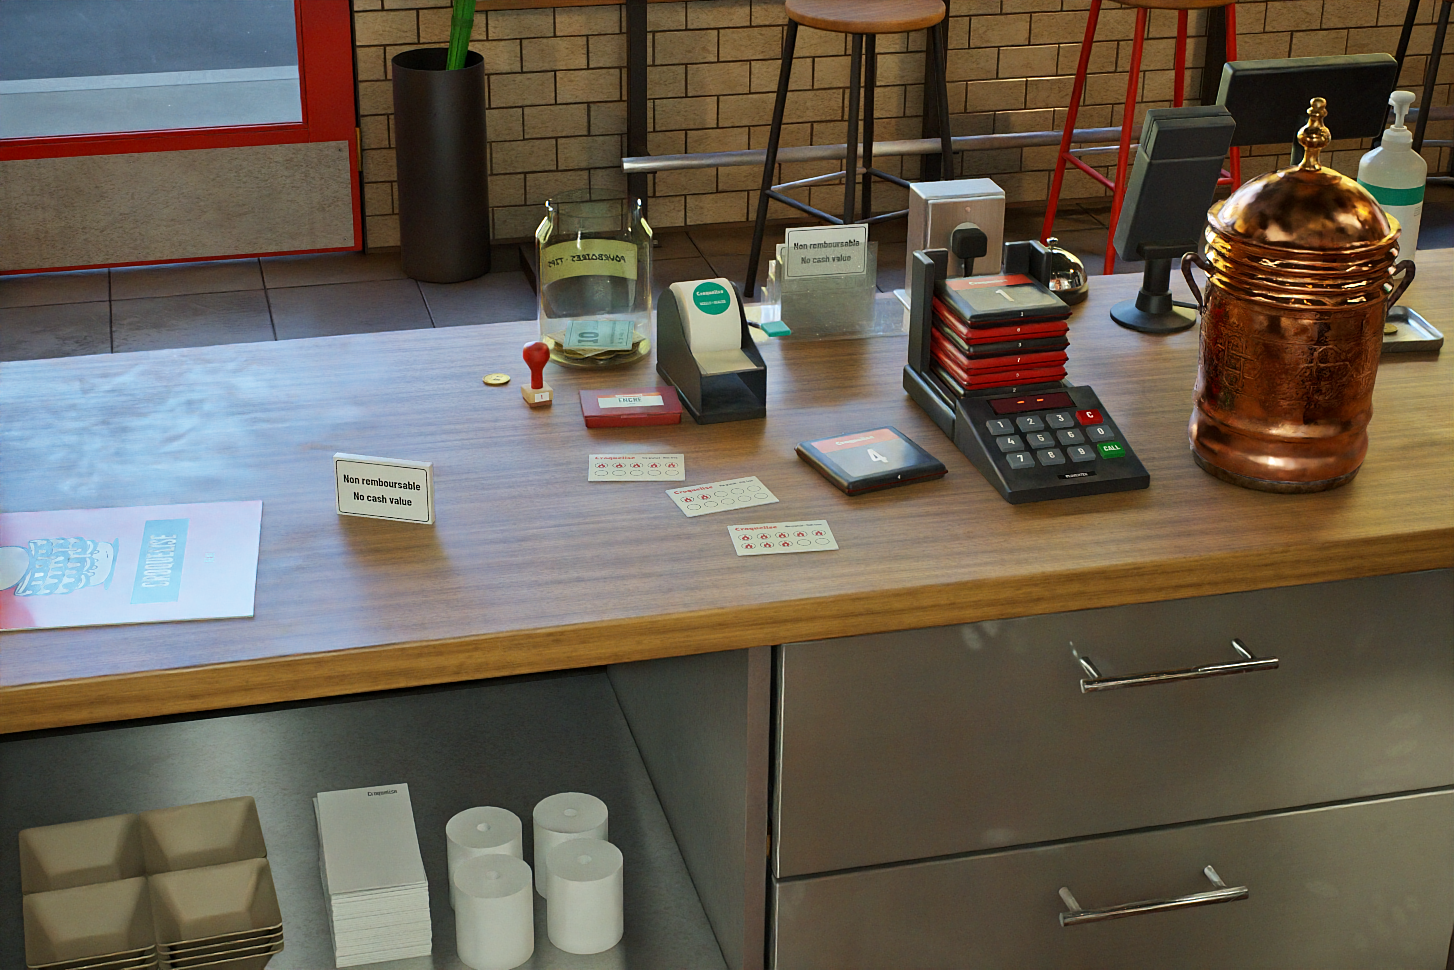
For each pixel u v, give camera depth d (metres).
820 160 5.227
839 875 1.986
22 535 1.927
